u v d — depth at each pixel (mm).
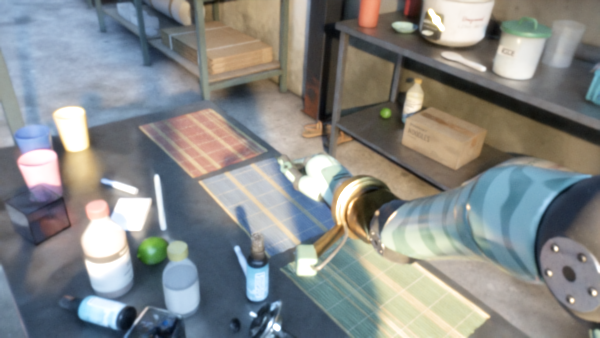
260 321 761
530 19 1612
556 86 1631
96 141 1324
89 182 1159
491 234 243
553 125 2059
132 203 1073
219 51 3244
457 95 2387
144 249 906
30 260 933
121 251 827
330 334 823
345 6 2818
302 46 3254
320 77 2964
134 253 963
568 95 1569
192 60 3331
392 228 368
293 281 918
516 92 1592
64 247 968
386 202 436
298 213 1100
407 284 929
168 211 1081
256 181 1198
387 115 2460
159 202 985
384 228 381
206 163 1259
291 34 3312
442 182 1999
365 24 2116
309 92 3099
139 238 1001
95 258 807
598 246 183
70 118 1282
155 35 3766
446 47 1938
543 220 221
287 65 3462
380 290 912
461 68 1737
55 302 851
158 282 901
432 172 2062
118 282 848
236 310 855
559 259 198
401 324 848
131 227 1011
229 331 817
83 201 1096
